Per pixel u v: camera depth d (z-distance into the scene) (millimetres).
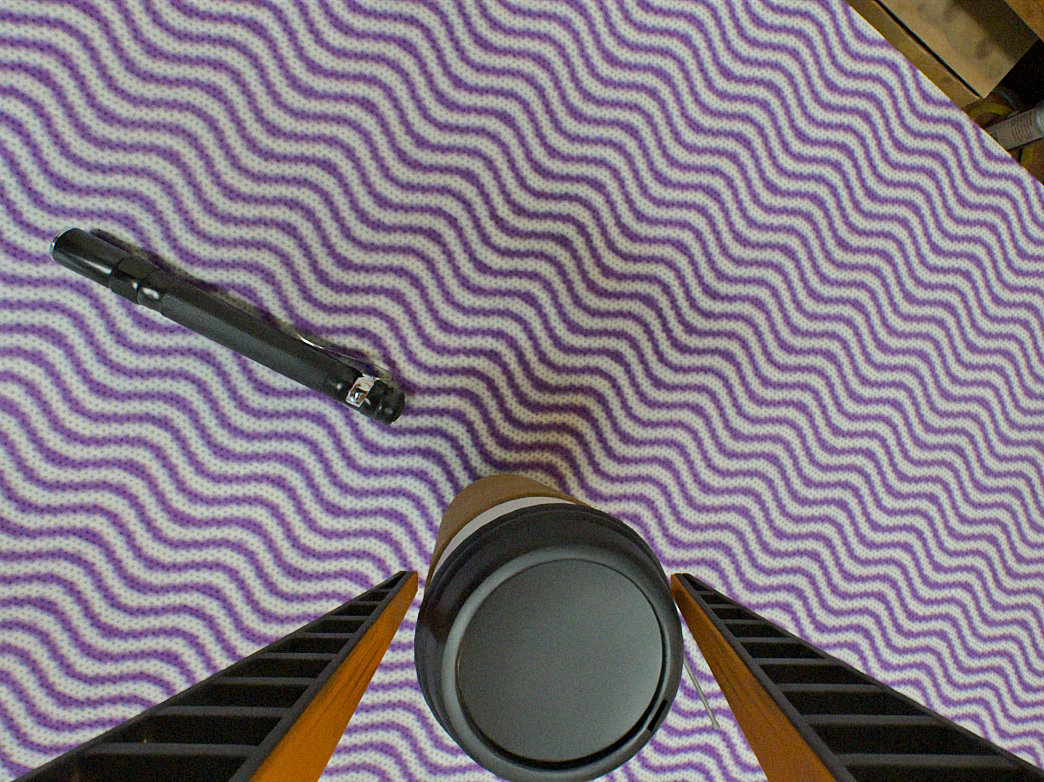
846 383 259
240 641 207
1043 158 1043
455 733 118
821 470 258
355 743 218
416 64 210
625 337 234
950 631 280
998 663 288
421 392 217
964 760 67
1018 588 288
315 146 204
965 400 274
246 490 205
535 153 222
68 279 189
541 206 223
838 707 84
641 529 240
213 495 203
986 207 271
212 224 198
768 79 242
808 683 93
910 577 273
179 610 202
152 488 198
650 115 231
